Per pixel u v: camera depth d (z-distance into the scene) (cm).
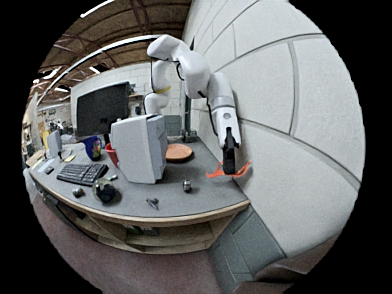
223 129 22.6
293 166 12.4
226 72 32.3
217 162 44.1
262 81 17.6
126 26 95.2
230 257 26.2
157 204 22.7
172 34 199.8
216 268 36.0
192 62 20.1
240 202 23.8
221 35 26.8
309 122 8.6
